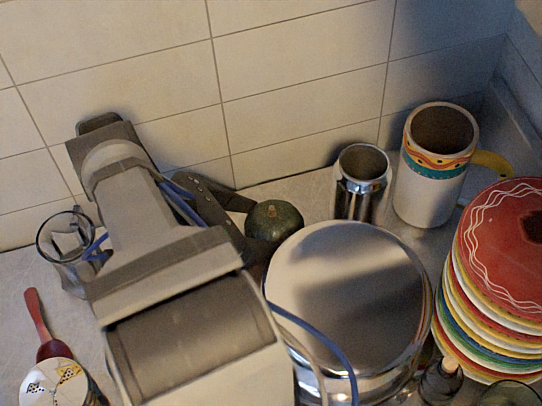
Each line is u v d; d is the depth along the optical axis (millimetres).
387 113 891
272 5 689
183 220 677
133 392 328
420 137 820
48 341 790
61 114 730
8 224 859
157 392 328
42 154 773
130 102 745
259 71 762
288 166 927
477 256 626
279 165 919
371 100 860
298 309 695
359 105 861
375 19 746
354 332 682
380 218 811
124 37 670
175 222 424
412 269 715
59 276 848
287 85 794
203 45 707
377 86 841
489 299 617
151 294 358
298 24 720
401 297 700
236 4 675
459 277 640
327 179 906
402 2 736
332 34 746
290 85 795
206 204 714
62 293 835
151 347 332
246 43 722
